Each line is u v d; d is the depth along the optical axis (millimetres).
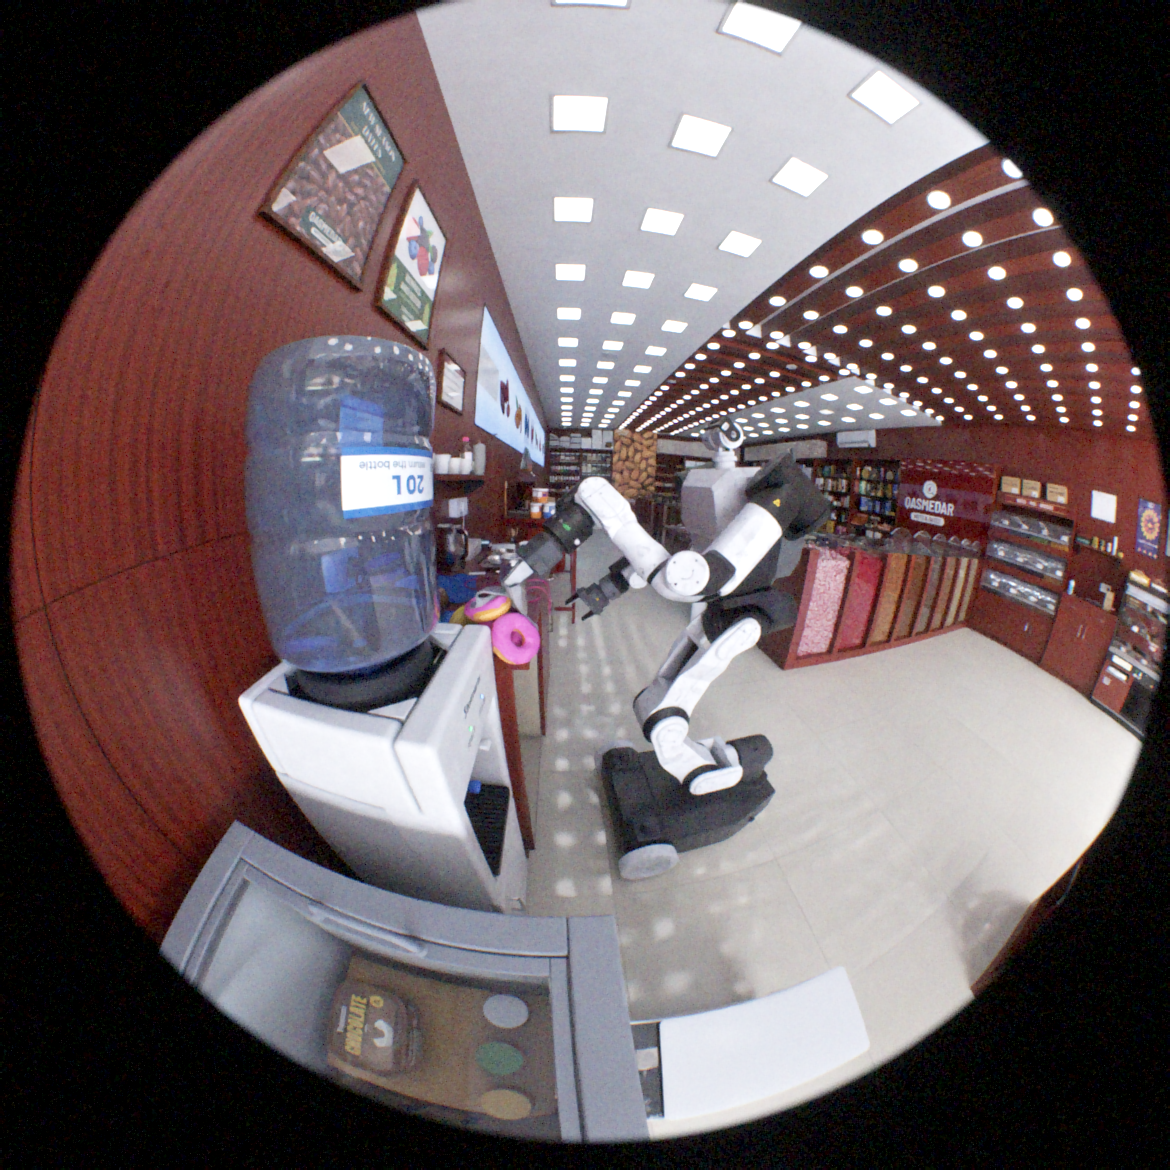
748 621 793
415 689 387
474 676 453
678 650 925
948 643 2117
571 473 9509
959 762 823
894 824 709
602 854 896
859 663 2081
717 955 451
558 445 9039
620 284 1898
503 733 693
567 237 1344
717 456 750
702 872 786
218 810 170
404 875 355
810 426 5530
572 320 2553
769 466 570
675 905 668
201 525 246
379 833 315
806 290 1602
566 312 2384
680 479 953
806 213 767
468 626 560
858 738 1308
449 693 369
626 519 645
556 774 1295
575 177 831
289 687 342
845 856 675
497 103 321
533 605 917
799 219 833
